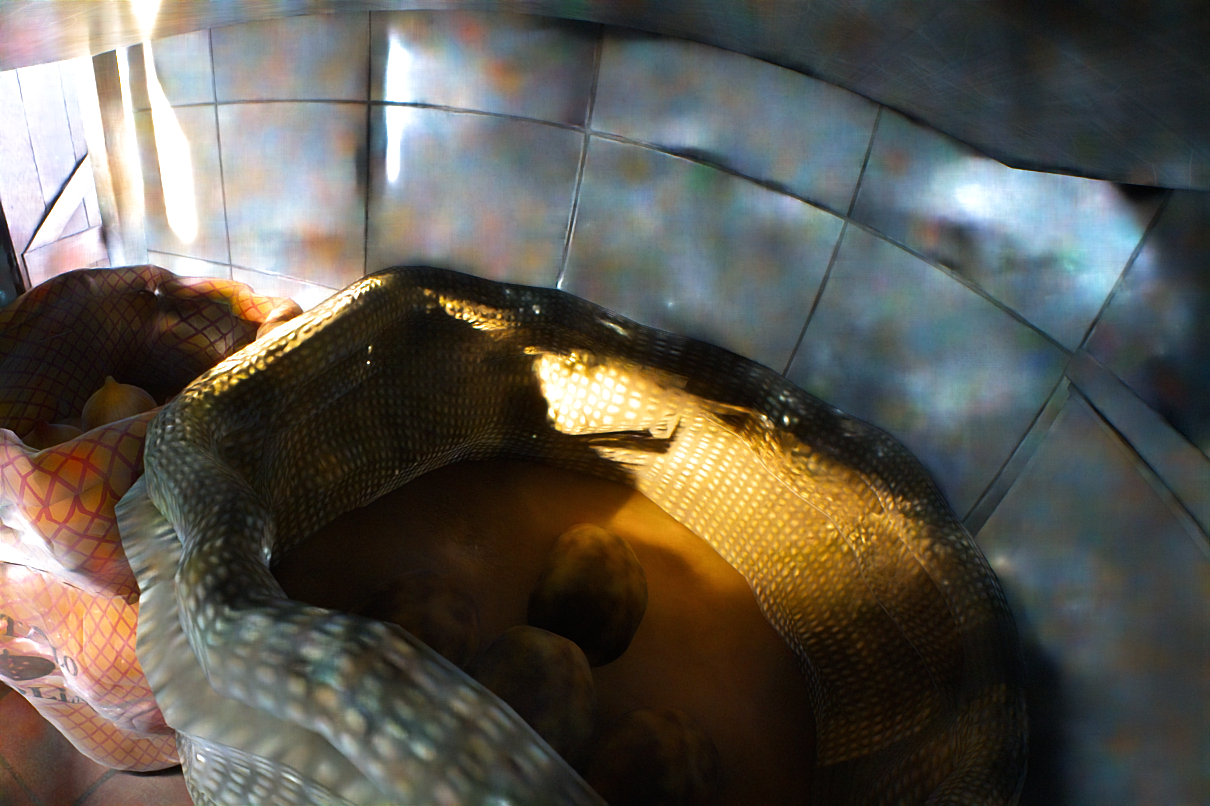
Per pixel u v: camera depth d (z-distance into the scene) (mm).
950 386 223
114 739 566
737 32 133
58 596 439
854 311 256
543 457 395
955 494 253
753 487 298
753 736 249
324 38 379
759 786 225
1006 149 81
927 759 136
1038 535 133
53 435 460
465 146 383
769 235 272
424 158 413
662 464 352
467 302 295
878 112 163
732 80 220
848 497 232
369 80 389
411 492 387
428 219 452
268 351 234
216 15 289
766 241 276
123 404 499
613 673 288
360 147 442
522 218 396
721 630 300
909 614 185
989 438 213
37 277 1466
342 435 356
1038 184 105
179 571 159
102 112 512
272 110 465
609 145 311
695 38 175
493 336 328
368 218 490
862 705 210
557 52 284
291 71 421
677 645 297
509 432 365
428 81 360
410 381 346
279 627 134
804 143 214
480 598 326
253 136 499
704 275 326
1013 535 155
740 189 267
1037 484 139
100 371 575
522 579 337
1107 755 64
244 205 571
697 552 337
